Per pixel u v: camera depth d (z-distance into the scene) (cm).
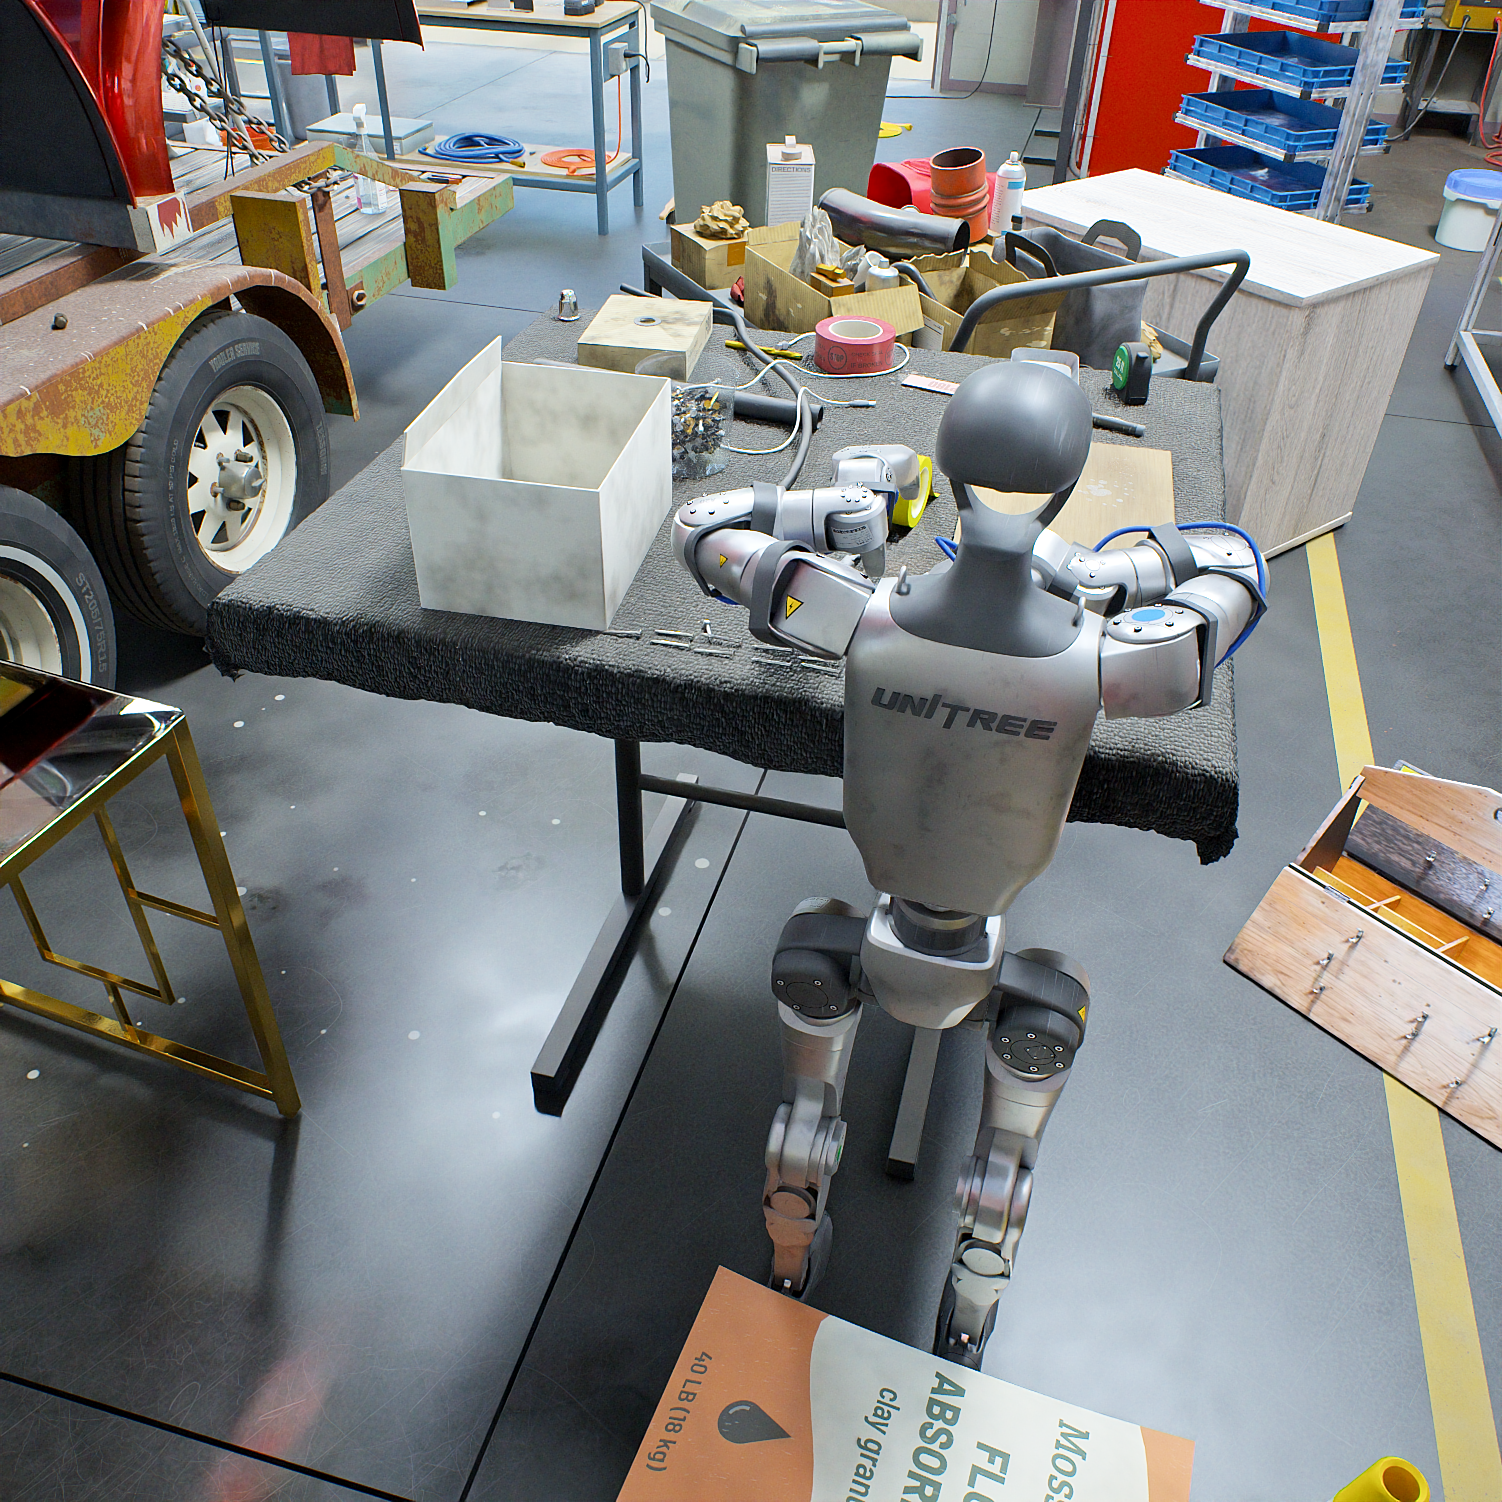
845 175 422.0
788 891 241.1
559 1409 165.7
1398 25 406.1
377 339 453.6
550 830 252.9
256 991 181.4
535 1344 172.3
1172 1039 215.5
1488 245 429.1
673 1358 171.2
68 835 248.6
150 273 267.3
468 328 463.9
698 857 247.8
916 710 105.7
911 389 194.6
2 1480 157.5
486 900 237.4
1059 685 101.6
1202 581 111.0
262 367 285.1
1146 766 125.0
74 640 244.8
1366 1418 167.1
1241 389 310.9
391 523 157.9
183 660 295.8
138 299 255.3
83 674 248.1
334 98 595.9
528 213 576.2
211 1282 178.1
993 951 125.5
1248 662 305.3
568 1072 206.9
